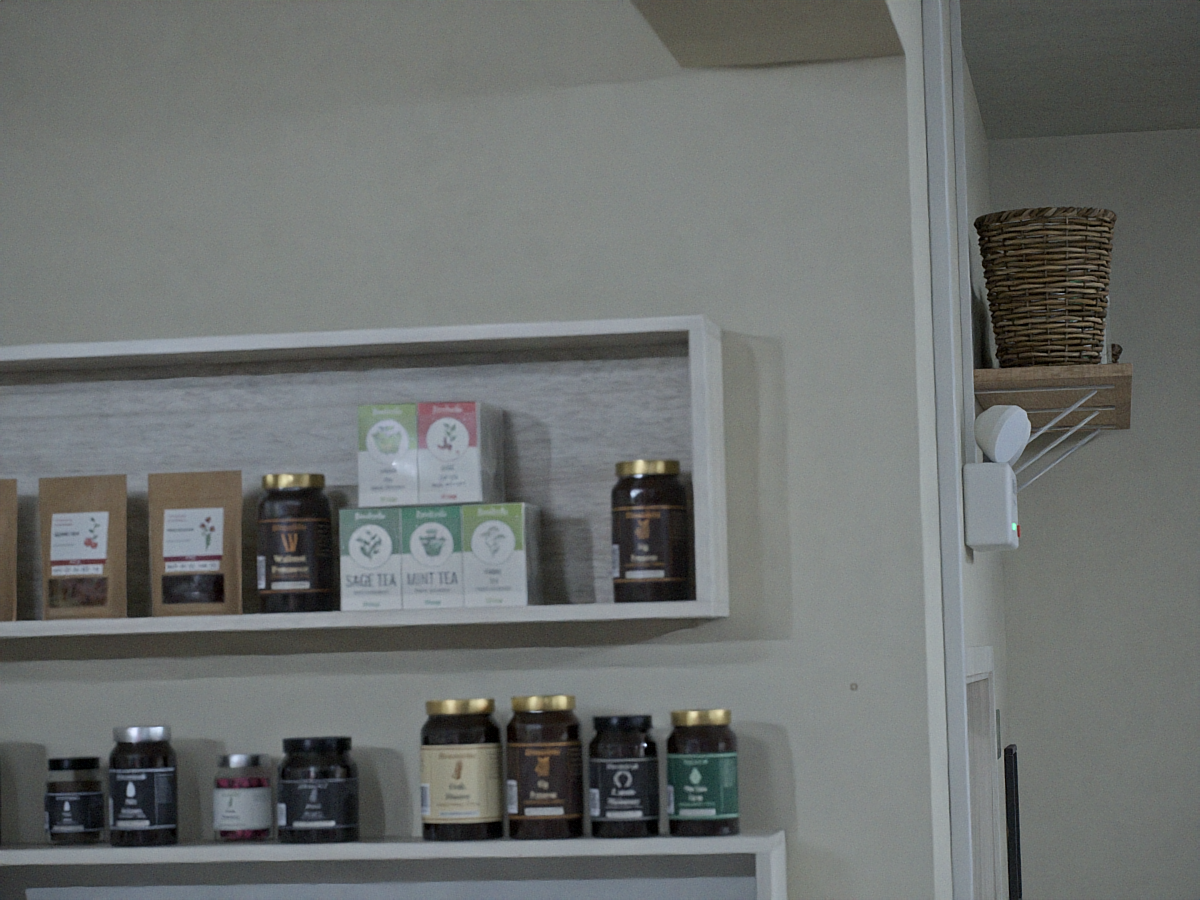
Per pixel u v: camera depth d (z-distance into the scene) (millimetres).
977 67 5748
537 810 3760
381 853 3778
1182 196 6503
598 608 3752
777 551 3889
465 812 3774
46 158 4080
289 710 3981
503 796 3818
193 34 4057
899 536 3865
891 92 3900
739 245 3921
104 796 4014
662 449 3913
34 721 4036
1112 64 5755
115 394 4036
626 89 3957
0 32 4101
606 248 3949
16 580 4043
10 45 4098
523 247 3967
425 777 3801
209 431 4012
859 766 3856
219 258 4033
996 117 6300
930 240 4257
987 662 5298
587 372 3935
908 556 3862
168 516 3892
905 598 3859
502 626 3941
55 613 3897
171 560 3874
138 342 3869
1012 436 4925
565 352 3941
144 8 4070
